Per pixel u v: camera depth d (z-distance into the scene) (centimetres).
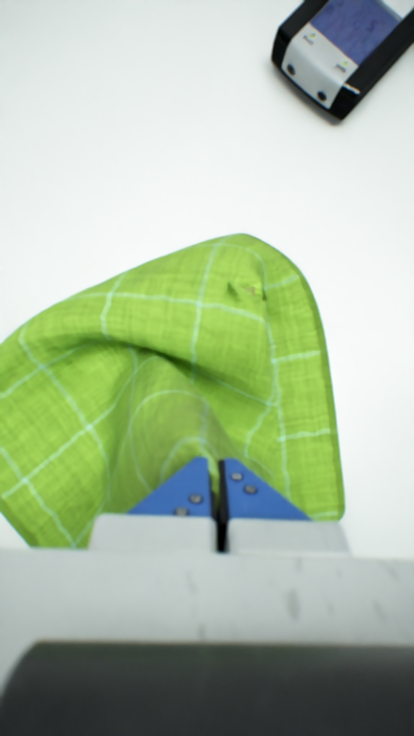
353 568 9.1
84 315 22.6
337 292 27.8
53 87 27.6
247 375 23.0
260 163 28.3
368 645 6.9
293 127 28.7
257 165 28.2
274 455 25.9
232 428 25.5
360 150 28.9
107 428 25.1
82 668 5.9
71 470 25.3
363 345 27.6
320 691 5.8
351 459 26.9
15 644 7.3
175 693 5.6
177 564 8.8
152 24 28.6
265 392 23.7
